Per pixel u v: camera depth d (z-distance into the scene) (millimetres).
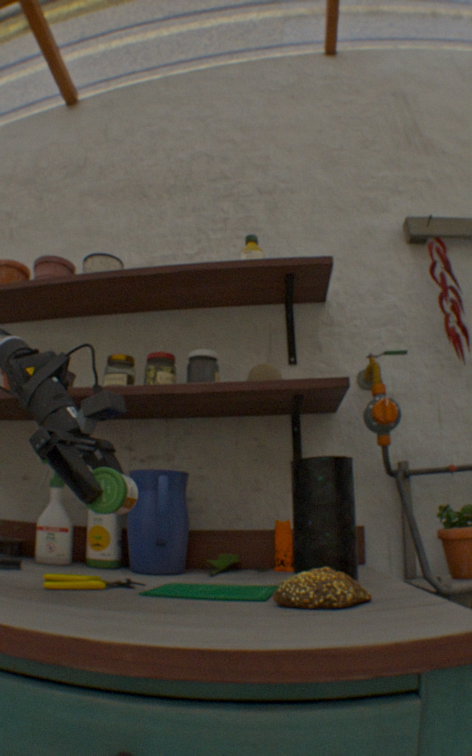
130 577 742
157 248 1249
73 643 323
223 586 636
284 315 1132
